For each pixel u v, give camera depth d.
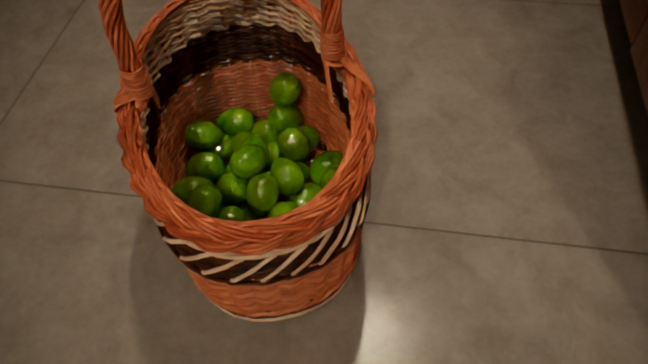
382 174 0.924
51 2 1.250
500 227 0.854
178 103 0.849
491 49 1.100
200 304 0.796
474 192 0.895
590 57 1.075
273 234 0.539
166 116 0.820
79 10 1.228
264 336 0.764
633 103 0.998
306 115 0.916
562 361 0.728
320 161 0.834
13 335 0.778
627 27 0.952
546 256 0.821
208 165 0.815
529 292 0.788
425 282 0.803
